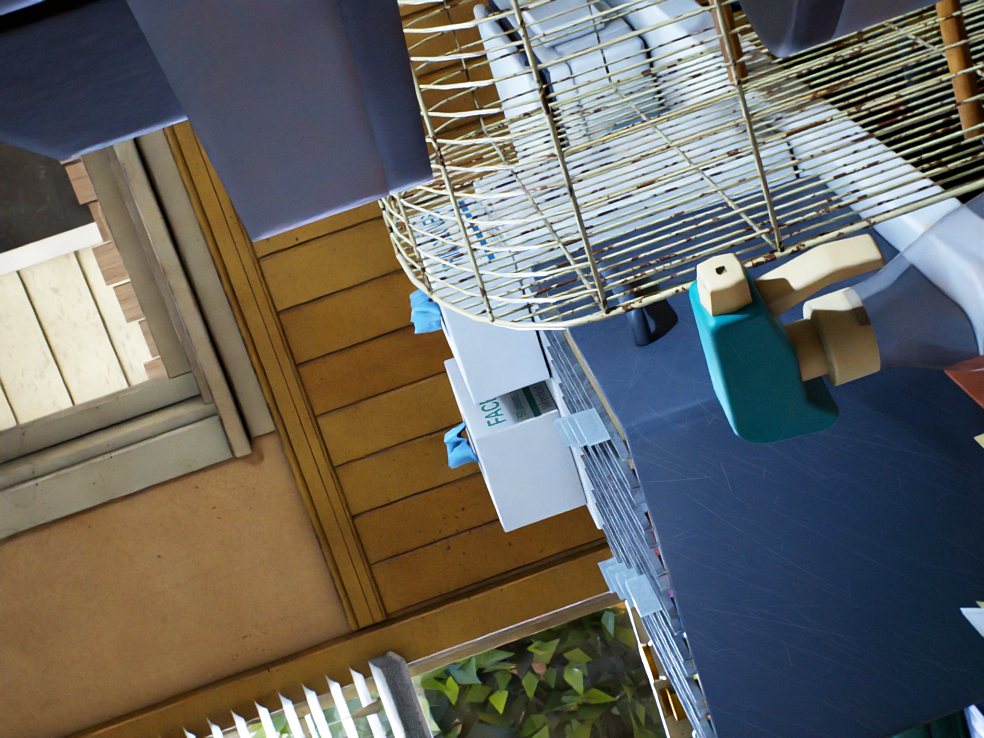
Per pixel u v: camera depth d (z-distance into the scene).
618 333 1.637
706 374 1.529
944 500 1.550
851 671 1.588
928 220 1.573
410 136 0.067
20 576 3.533
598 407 1.579
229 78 0.058
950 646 1.597
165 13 0.053
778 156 1.886
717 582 1.539
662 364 1.564
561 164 0.936
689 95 2.312
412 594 3.650
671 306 1.656
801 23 0.070
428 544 3.626
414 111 0.065
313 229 3.390
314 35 0.057
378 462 3.552
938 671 1.603
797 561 1.545
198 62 0.056
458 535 3.628
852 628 1.575
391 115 0.065
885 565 1.561
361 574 3.614
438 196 3.409
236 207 0.068
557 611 3.723
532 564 3.681
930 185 0.988
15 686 3.602
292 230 3.385
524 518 1.996
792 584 1.552
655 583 1.597
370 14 0.057
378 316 3.460
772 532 1.533
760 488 1.518
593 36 2.524
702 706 1.593
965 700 1.617
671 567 1.527
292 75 0.059
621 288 1.623
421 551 3.624
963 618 1.590
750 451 1.505
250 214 0.069
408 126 0.066
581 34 2.535
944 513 1.554
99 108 0.067
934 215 1.578
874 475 1.531
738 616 1.553
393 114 0.065
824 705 1.595
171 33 0.054
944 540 1.562
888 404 1.512
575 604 3.724
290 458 3.513
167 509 3.533
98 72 0.064
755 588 1.547
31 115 0.066
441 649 3.679
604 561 3.671
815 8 0.069
